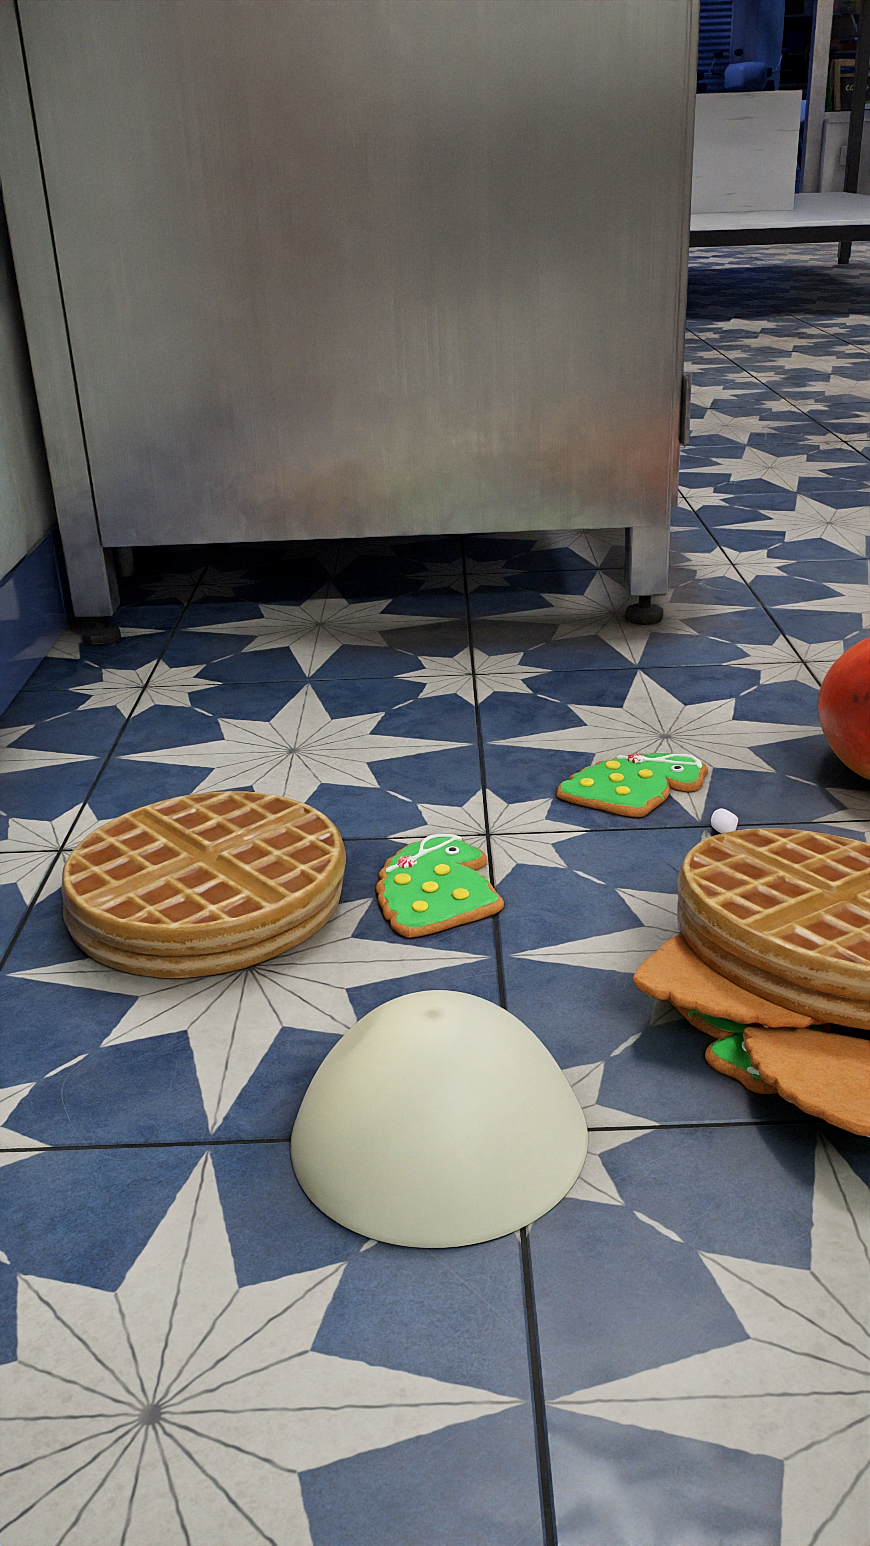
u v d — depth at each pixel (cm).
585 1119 63.3
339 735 105.5
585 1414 48.7
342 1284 54.6
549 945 77.0
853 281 398.0
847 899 71.6
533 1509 45.4
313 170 108.0
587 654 120.0
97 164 107.6
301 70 104.7
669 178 108.6
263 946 75.7
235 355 114.5
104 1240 57.3
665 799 92.9
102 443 117.8
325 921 79.5
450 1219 56.0
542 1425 48.4
